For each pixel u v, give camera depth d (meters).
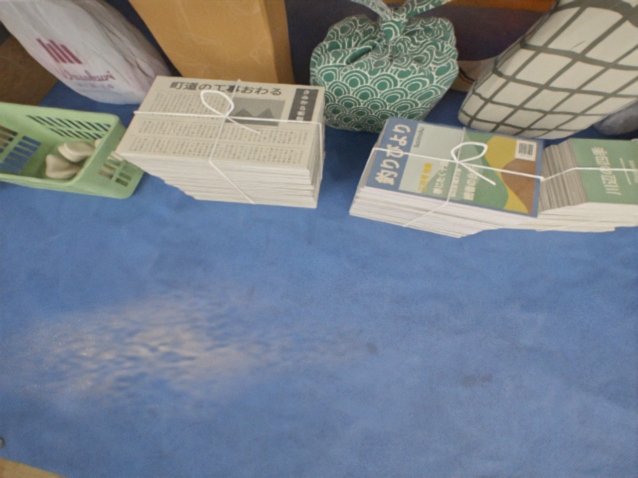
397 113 0.458
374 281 0.432
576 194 0.306
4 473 0.347
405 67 0.371
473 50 0.634
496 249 0.450
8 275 0.442
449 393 0.372
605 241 0.453
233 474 0.342
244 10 0.343
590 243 0.451
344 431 0.358
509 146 0.330
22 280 0.439
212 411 0.368
